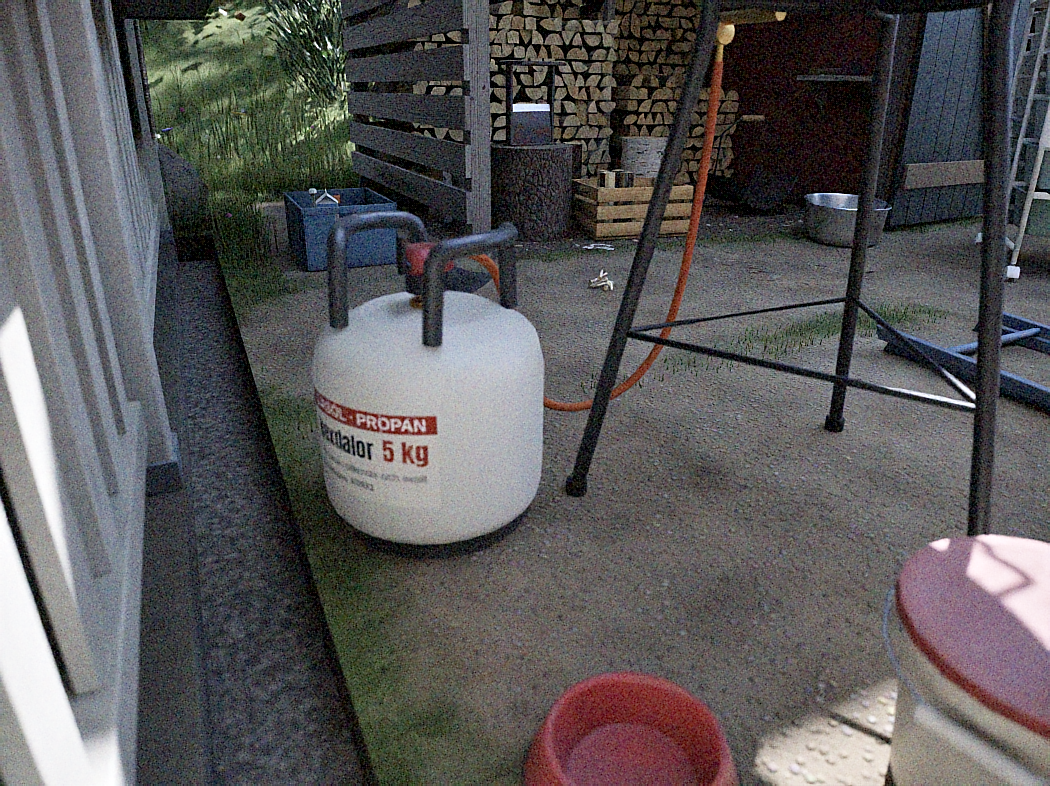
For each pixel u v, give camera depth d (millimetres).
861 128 3244
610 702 662
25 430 435
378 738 659
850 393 1416
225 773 732
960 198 3240
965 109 3032
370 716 682
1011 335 1617
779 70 3629
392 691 712
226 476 1297
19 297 533
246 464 1339
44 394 564
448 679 727
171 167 2969
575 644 775
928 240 2882
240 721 795
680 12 3935
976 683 476
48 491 465
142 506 831
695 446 1204
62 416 576
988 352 716
